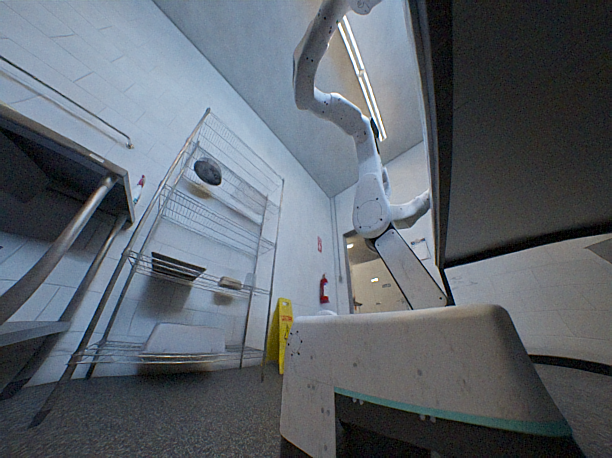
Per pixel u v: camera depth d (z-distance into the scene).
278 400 0.792
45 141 0.496
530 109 0.237
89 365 0.692
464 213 0.504
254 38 1.825
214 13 1.618
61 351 0.639
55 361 0.618
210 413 0.602
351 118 0.637
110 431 0.399
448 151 0.296
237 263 1.628
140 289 0.965
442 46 0.176
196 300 1.233
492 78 0.212
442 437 0.188
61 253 0.469
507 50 0.185
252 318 1.596
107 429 0.404
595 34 0.174
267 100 2.428
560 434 0.147
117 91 1.080
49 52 0.833
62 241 0.472
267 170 2.443
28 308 0.603
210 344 0.911
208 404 0.671
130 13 1.271
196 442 0.431
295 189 2.977
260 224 2.034
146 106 1.245
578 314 1.120
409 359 0.249
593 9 0.161
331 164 3.405
